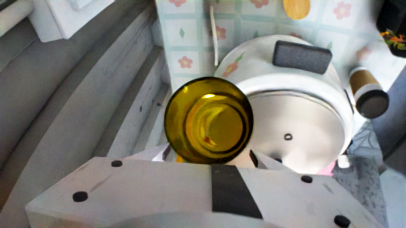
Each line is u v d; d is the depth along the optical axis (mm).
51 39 169
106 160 119
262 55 283
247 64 292
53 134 221
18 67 178
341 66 335
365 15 238
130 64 401
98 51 279
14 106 185
